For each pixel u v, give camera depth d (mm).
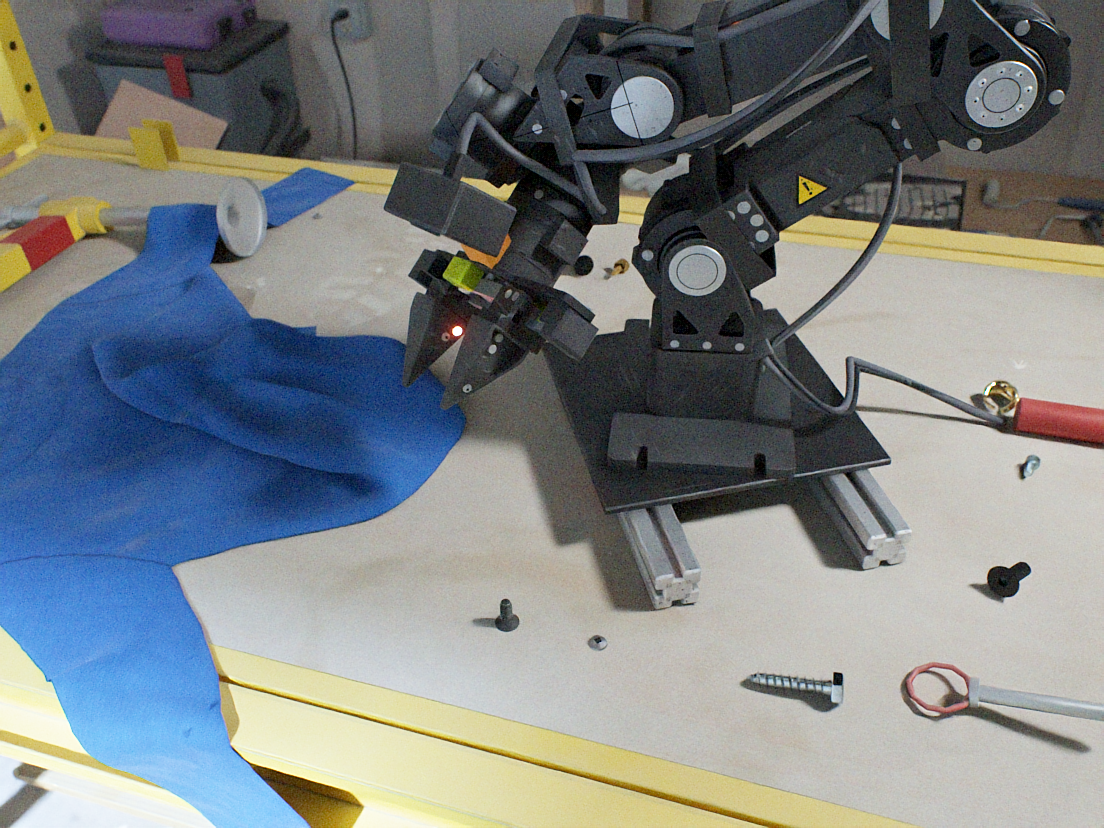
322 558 694
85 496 748
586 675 609
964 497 721
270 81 2692
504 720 585
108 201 1148
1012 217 2253
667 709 588
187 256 1009
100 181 1191
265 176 1186
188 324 922
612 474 696
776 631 631
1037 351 859
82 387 853
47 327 934
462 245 643
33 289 996
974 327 890
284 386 811
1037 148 2415
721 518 712
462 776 557
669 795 546
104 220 1054
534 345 634
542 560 685
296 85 2932
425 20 2693
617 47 600
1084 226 2189
